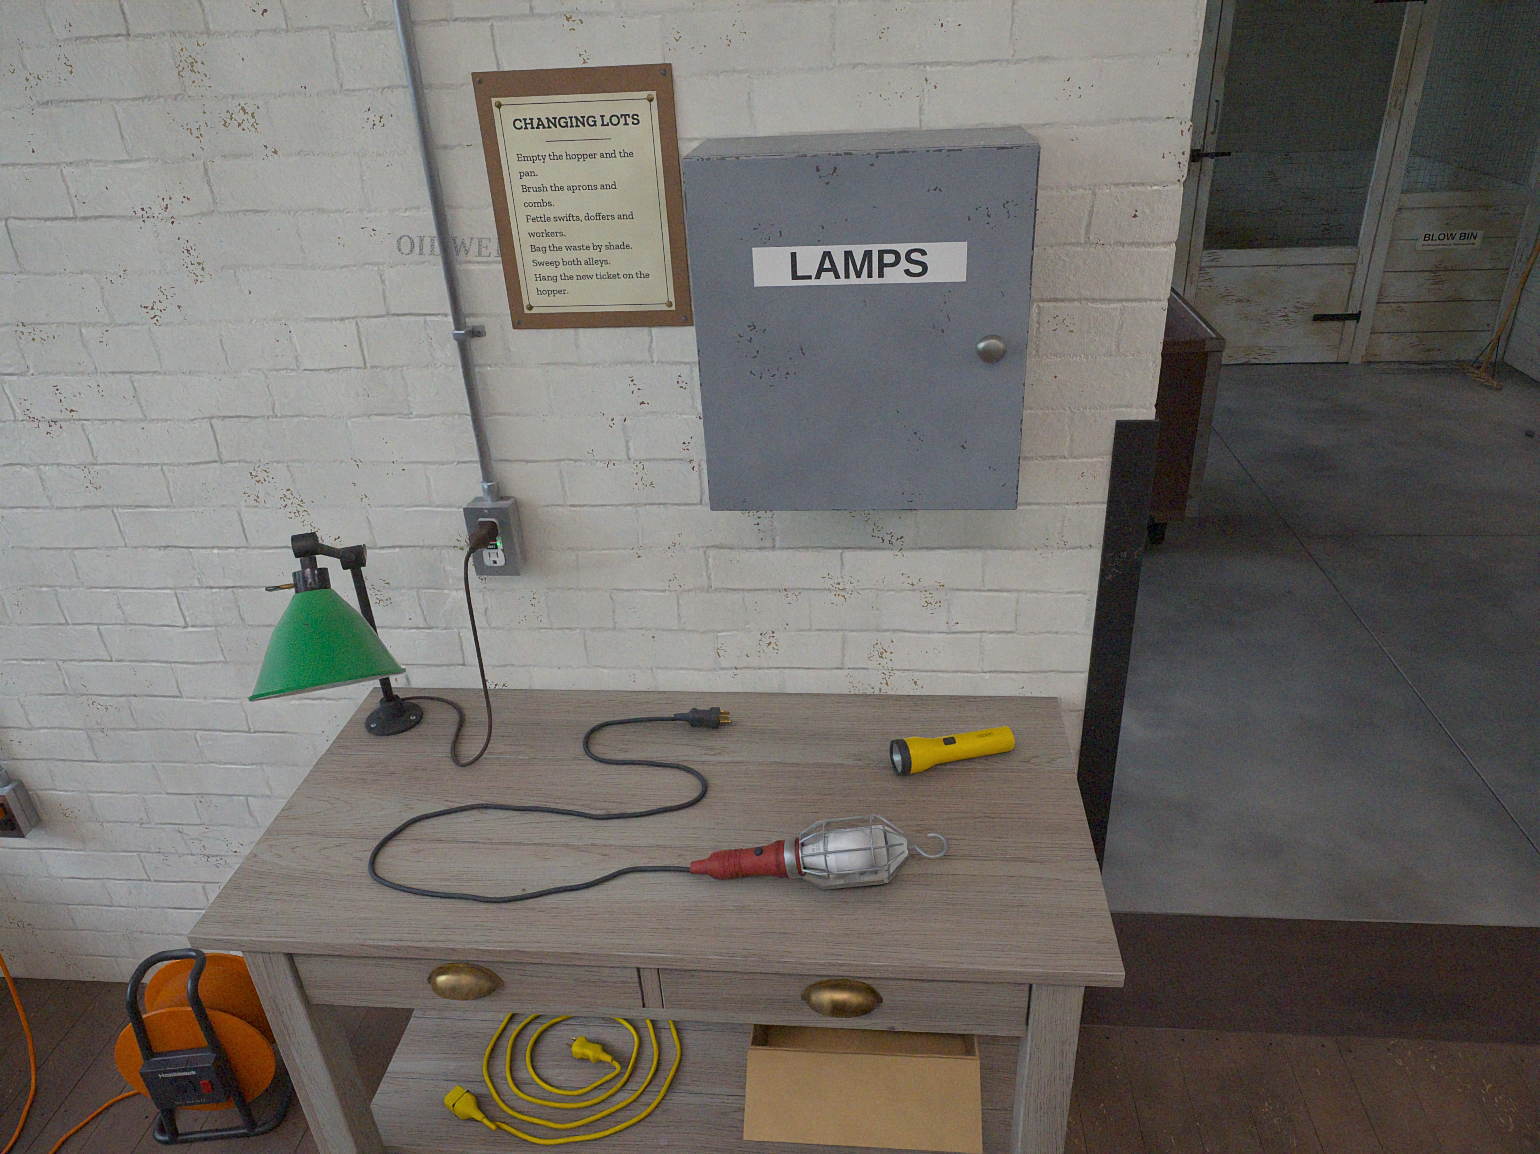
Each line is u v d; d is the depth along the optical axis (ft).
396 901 4.536
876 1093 5.048
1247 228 22.441
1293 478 14.166
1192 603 11.413
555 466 5.301
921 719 5.516
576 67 4.421
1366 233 17.270
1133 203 4.484
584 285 4.839
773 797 5.024
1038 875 4.500
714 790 5.089
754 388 4.337
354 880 4.659
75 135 4.752
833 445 4.422
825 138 4.319
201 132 4.696
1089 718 5.689
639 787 5.134
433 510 5.481
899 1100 5.027
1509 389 16.801
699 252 4.101
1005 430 4.324
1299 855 8.052
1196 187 17.167
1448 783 8.692
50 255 5.025
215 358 5.195
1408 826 8.273
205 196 4.827
